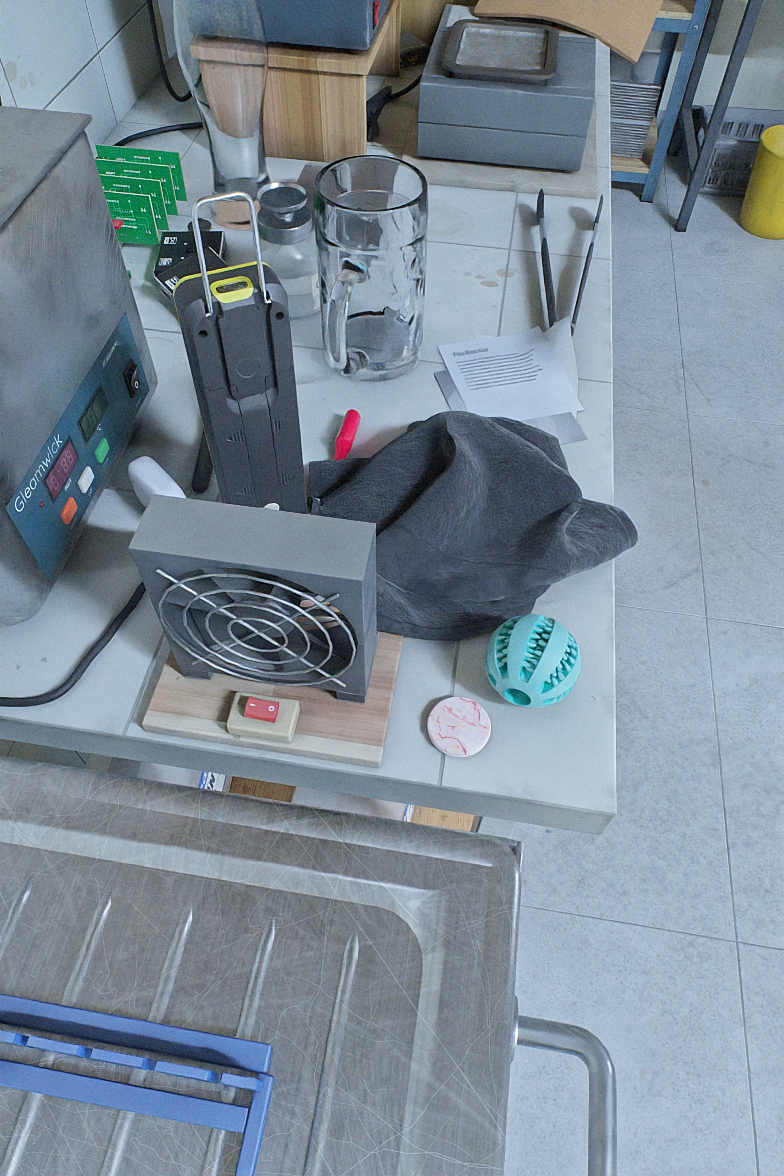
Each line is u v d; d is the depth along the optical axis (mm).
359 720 478
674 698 1405
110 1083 356
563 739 486
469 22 905
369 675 477
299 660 481
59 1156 348
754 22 1898
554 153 870
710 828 1266
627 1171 1000
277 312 421
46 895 413
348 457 628
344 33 807
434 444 567
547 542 533
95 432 555
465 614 533
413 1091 363
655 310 2101
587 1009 1108
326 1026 379
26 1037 356
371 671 497
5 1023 370
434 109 852
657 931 1172
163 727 473
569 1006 1110
